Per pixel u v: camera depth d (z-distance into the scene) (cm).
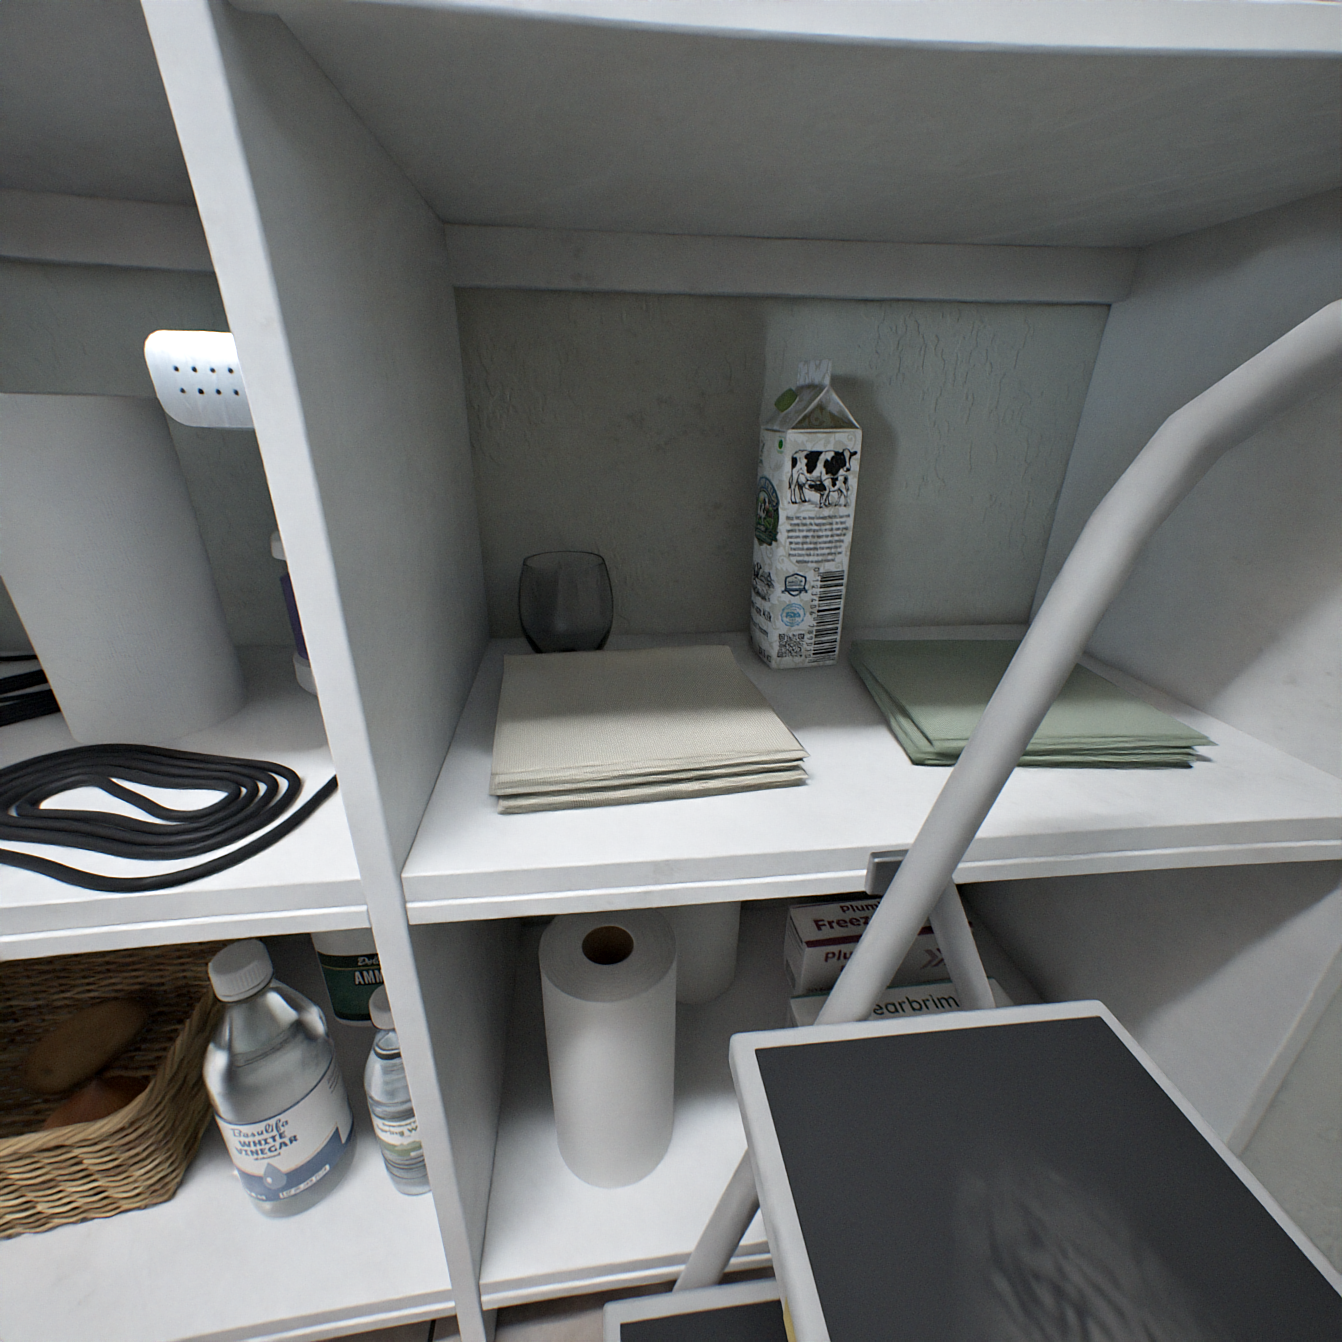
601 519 65.2
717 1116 62.5
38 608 42.5
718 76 28.1
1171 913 58.0
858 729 50.6
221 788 41.2
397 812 34.7
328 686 29.4
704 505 65.8
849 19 22.3
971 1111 28.5
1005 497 69.2
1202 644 54.0
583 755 41.2
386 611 34.1
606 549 66.5
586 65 27.3
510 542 65.0
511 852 36.5
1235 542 51.1
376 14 21.5
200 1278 51.5
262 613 64.9
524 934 83.3
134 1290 51.1
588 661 55.0
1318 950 46.8
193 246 50.9
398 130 34.4
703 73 27.8
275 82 24.3
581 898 36.4
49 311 53.3
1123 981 63.6
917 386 63.5
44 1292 51.2
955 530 70.1
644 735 43.9
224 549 62.0
